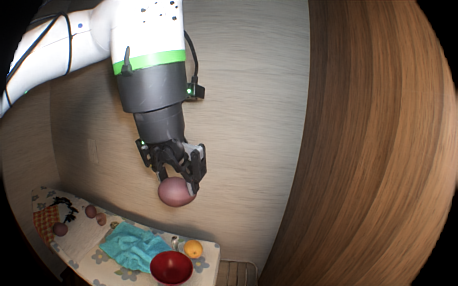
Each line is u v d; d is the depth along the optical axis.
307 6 0.412
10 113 0.232
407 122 0.110
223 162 0.563
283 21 0.439
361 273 0.120
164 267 0.361
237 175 0.569
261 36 0.460
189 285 0.327
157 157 0.252
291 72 0.479
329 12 0.273
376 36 0.143
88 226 0.416
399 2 0.062
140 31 0.126
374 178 0.167
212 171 0.574
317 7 0.331
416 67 0.080
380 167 0.157
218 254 0.468
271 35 0.456
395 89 0.128
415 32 0.061
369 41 0.164
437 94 0.054
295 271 0.333
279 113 0.512
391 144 0.139
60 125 0.609
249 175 0.566
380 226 0.127
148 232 0.480
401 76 0.112
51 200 0.423
